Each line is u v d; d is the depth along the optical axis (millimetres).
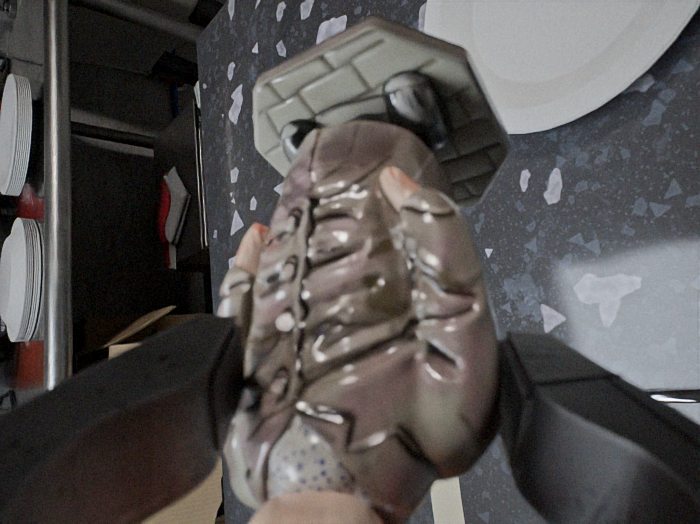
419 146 127
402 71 127
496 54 426
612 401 80
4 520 56
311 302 101
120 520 80
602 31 361
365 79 131
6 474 62
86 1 1082
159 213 1442
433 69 126
